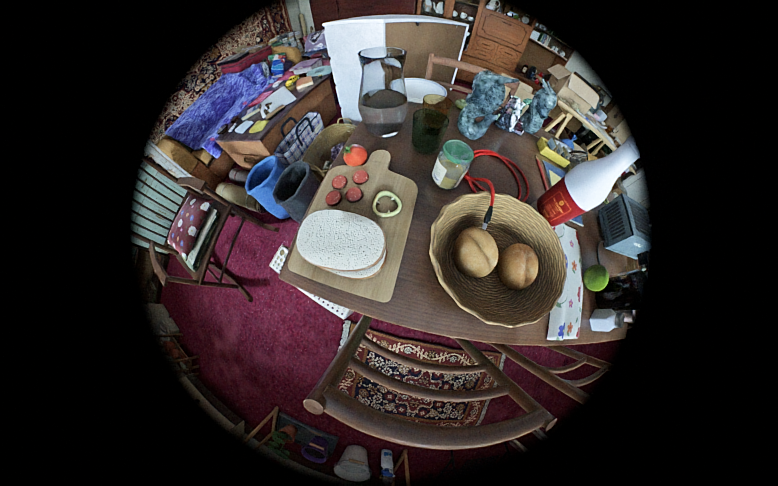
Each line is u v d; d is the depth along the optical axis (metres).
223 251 1.022
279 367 0.774
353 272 0.247
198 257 0.579
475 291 0.262
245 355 0.770
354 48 0.619
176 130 0.663
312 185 0.852
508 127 0.406
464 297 0.239
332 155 1.195
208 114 0.888
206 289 0.902
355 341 0.279
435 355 0.842
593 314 0.227
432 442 0.098
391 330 0.902
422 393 0.201
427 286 0.272
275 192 0.755
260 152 0.930
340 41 0.596
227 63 0.791
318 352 0.837
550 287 0.216
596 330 0.202
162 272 0.339
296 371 0.778
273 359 0.790
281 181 0.801
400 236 0.281
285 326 0.879
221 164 1.128
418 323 0.251
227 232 1.079
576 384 0.163
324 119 1.359
